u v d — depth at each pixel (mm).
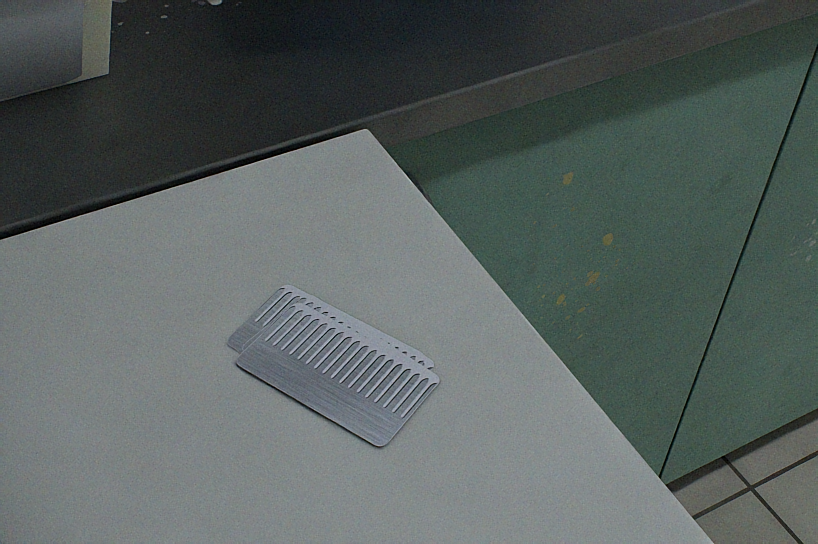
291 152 623
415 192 601
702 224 987
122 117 642
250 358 507
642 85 805
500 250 854
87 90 660
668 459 1330
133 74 674
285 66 686
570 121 790
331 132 641
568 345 1012
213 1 739
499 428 484
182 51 694
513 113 752
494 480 464
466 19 734
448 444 477
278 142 629
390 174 612
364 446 475
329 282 548
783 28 847
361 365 506
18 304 529
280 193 596
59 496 451
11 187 592
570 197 854
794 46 871
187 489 456
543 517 452
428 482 462
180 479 459
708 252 1029
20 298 532
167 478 459
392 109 657
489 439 480
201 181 602
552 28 730
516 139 773
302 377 500
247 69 682
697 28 751
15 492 452
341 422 482
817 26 869
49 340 513
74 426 477
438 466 469
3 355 505
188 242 565
